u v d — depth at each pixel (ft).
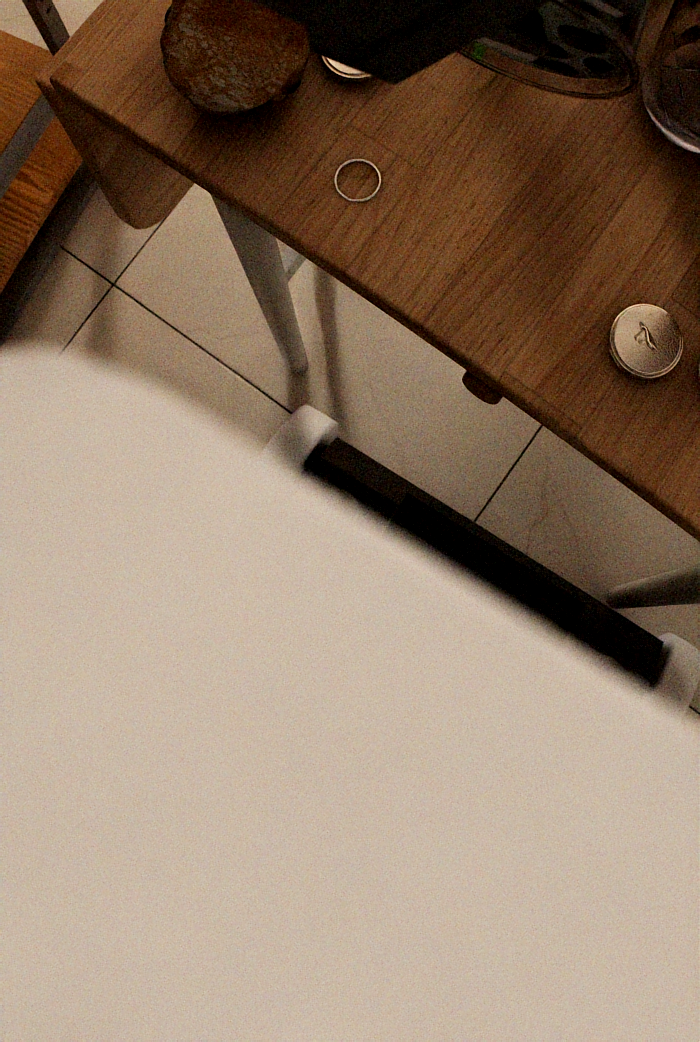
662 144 2.353
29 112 4.165
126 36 2.439
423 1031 0.173
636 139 2.357
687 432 2.267
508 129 2.370
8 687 0.194
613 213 2.335
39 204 4.775
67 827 0.177
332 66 2.367
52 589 0.215
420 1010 0.176
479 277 2.327
